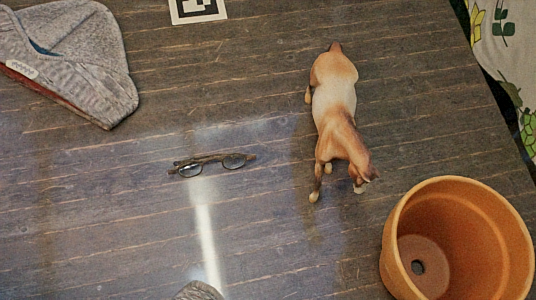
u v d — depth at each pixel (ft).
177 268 1.712
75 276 1.670
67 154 1.855
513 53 2.032
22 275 1.655
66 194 1.789
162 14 2.178
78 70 1.903
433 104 2.105
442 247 1.781
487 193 1.493
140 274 1.692
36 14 2.066
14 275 1.653
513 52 2.029
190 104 1.996
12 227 1.720
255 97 2.039
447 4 2.360
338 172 1.927
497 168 2.000
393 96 2.104
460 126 2.070
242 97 2.033
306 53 2.159
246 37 2.166
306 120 2.014
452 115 2.090
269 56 2.134
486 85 2.175
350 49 2.191
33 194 1.777
